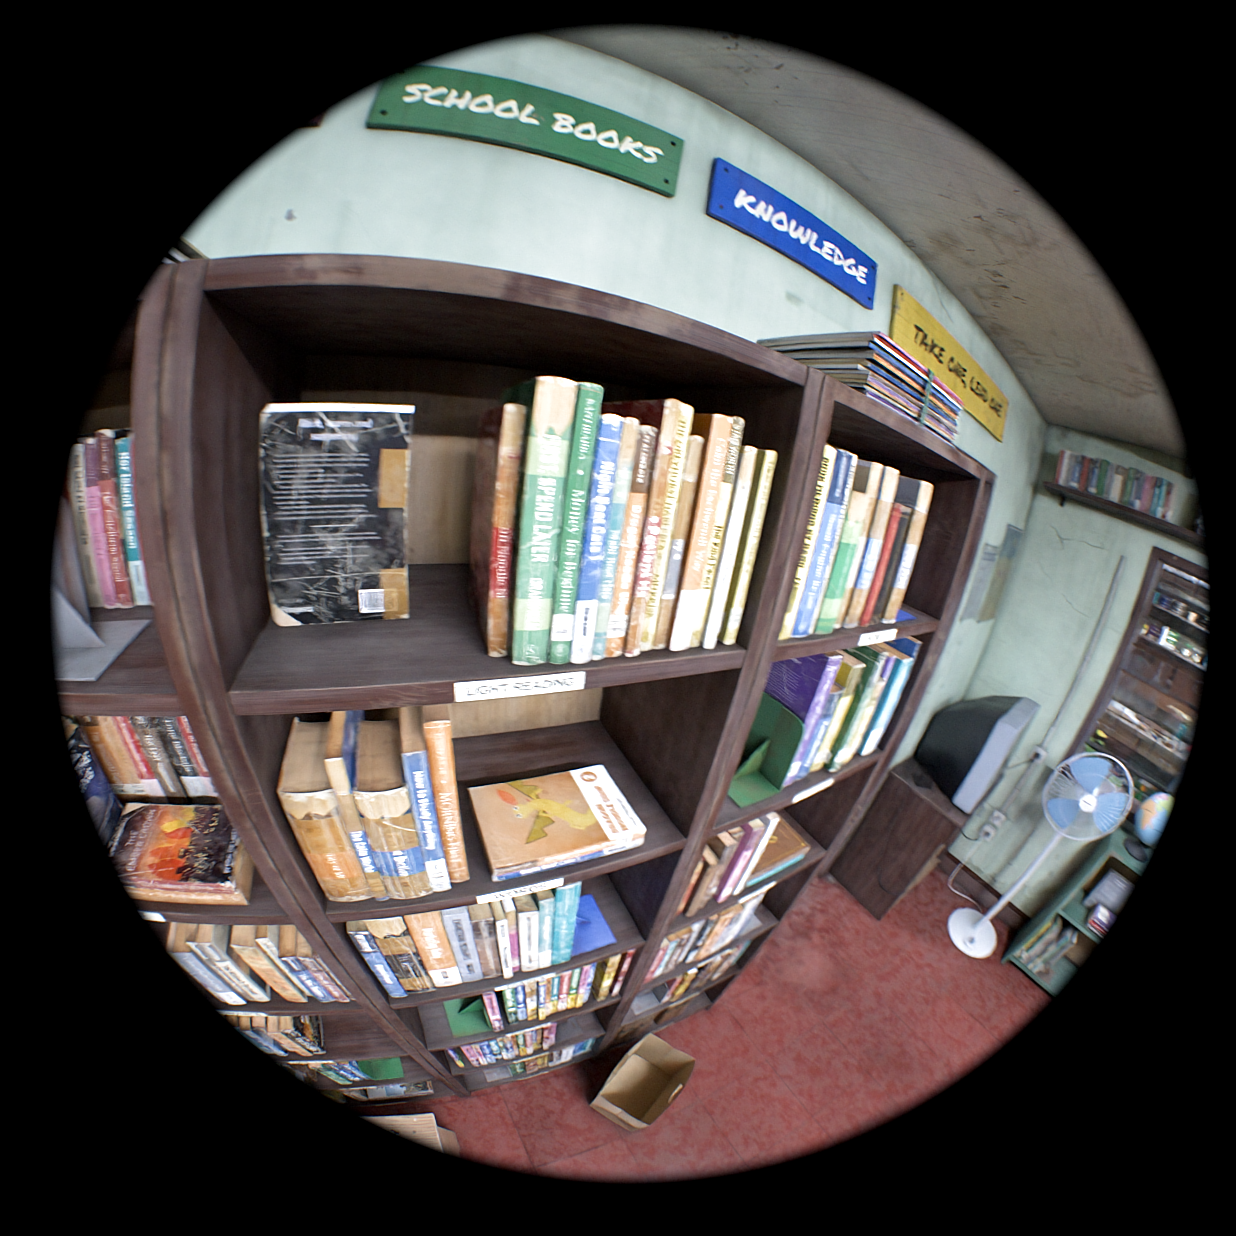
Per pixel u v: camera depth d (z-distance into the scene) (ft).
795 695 1.972
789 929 5.229
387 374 1.351
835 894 5.841
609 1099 2.814
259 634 0.946
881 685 2.127
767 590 1.305
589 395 0.887
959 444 3.300
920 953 4.560
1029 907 4.439
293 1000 1.167
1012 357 3.180
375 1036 1.695
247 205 0.795
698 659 1.289
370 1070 1.864
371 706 0.885
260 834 0.831
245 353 0.683
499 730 2.179
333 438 0.920
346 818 0.989
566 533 0.993
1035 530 5.014
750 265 1.803
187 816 0.979
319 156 0.834
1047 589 4.893
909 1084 2.620
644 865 2.029
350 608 1.104
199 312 0.436
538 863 1.398
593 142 1.215
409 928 1.298
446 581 1.547
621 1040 3.328
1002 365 3.323
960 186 1.312
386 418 0.973
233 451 0.725
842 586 1.565
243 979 1.006
